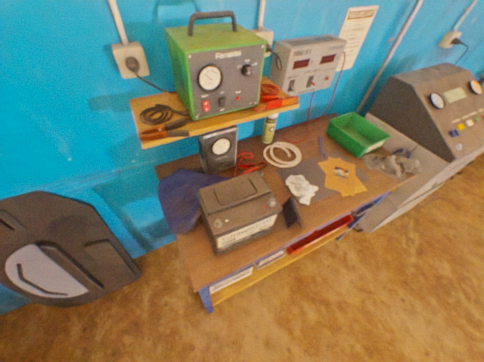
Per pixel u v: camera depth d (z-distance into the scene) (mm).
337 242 1657
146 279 1430
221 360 1170
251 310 1332
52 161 760
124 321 1271
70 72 604
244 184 693
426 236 1719
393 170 994
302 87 921
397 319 1328
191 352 1188
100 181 916
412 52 1293
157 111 667
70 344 1192
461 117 1054
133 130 818
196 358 1172
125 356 1167
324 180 961
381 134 1096
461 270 1546
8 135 643
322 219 828
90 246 1035
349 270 1518
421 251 1632
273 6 730
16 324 1243
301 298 1387
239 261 709
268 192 680
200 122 651
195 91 565
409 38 1185
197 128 630
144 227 1308
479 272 1541
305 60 823
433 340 1264
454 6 1167
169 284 1415
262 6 694
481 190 2071
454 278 1507
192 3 620
